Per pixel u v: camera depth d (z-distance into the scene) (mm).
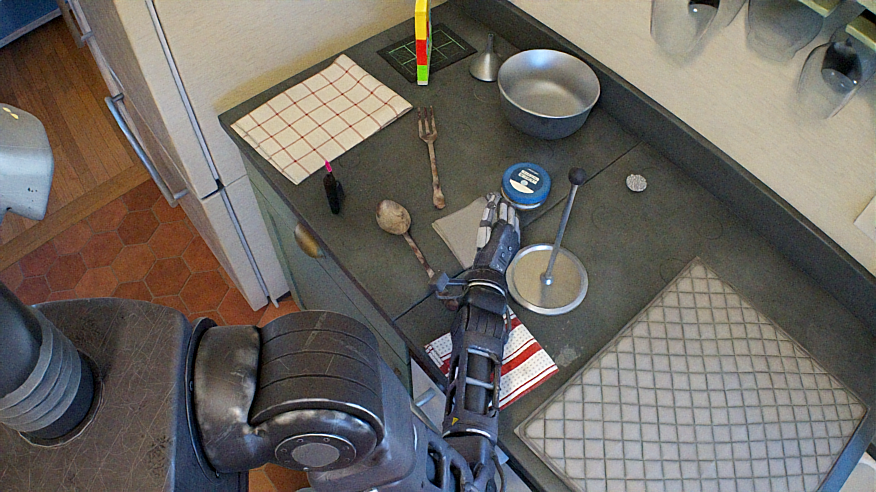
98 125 2492
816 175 917
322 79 1268
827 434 839
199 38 1138
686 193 1114
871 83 754
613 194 1110
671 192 1114
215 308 1998
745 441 840
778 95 901
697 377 901
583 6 1141
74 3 1637
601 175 1135
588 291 995
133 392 355
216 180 1471
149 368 365
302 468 407
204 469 381
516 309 976
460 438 707
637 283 1003
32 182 250
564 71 1216
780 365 909
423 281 1004
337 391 384
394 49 1333
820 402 870
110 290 2029
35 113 2549
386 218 1070
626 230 1064
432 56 1320
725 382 896
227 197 1510
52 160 261
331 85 1261
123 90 1695
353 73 1267
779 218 1004
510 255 914
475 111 1227
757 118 960
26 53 2817
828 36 773
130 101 1674
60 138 2452
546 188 1071
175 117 1224
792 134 917
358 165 1144
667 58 1049
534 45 1289
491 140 1182
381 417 405
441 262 1025
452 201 1097
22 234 2161
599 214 1084
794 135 915
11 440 332
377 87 1243
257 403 386
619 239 1053
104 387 356
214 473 400
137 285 2043
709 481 809
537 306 969
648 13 1026
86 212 2222
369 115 1208
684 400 880
